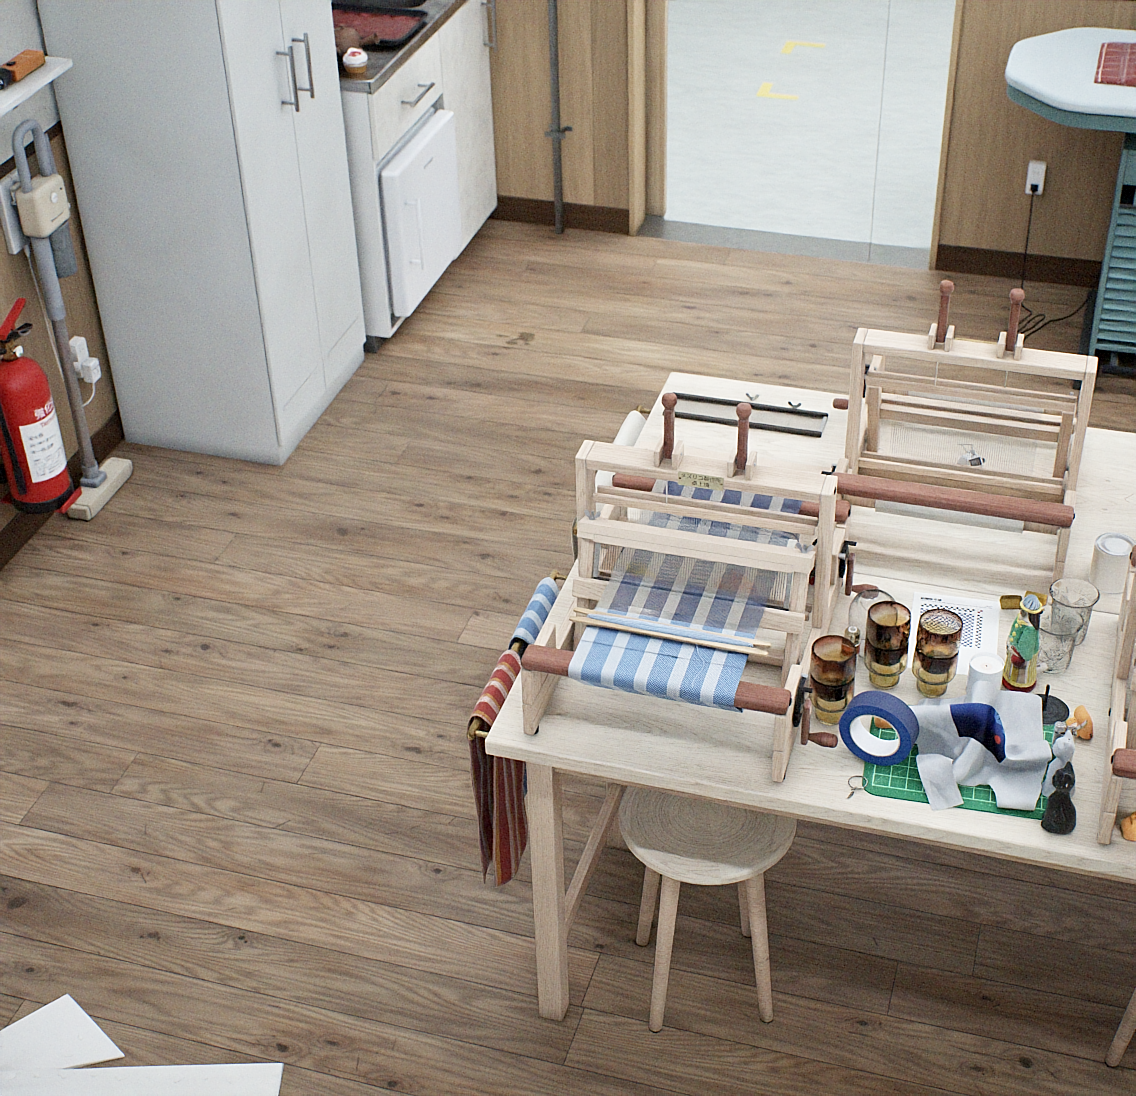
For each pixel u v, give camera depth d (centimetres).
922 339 319.6
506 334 540.5
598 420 499.8
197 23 415.1
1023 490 335.2
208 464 486.5
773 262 574.3
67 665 418.5
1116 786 257.5
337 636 424.8
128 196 448.9
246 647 422.3
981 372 515.8
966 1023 328.6
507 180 595.2
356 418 503.8
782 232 591.4
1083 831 268.1
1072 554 324.2
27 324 427.7
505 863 321.8
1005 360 313.0
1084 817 270.5
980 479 329.3
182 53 420.8
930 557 324.5
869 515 335.6
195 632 427.3
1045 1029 327.1
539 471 479.8
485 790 319.9
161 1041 329.8
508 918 351.9
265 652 420.6
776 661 297.9
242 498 472.8
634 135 571.0
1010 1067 320.5
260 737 396.6
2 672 417.0
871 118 665.8
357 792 381.7
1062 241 550.2
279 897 357.9
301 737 396.3
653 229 595.1
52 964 345.3
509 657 311.4
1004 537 328.9
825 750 283.8
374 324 527.3
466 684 409.6
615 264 575.8
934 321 540.7
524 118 580.4
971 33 522.2
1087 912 349.6
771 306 550.7
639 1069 322.1
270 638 424.8
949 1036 326.4
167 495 474.8
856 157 638.0
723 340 534.4
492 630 425.2
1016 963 339.7
